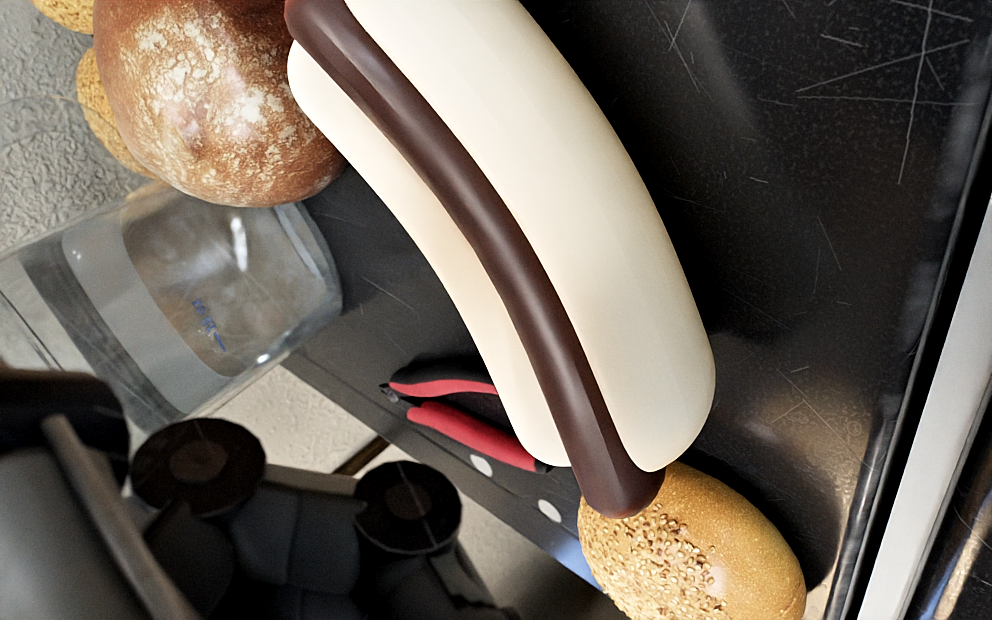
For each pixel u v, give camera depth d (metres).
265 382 0.619
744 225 0.158
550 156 0.143
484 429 0.302
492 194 0.160
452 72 0.138
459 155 0.157
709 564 0.197
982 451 0.155
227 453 0.086
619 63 0.158
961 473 0.165
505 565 1.049
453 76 0.138
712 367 0.160
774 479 0.198
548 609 1.214
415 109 0.154
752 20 0.132
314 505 0.083
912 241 0.134
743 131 0.146
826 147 0.135
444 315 0.283
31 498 0.056
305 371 0.463
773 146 0.143
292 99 0.217
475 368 0.273
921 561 0.195
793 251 0.153
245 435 0.089
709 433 0.207
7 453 0.058
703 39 0.141
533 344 0.171
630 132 0.166
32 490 0.056
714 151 0.153
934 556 0.183
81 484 0.058
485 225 0.163
